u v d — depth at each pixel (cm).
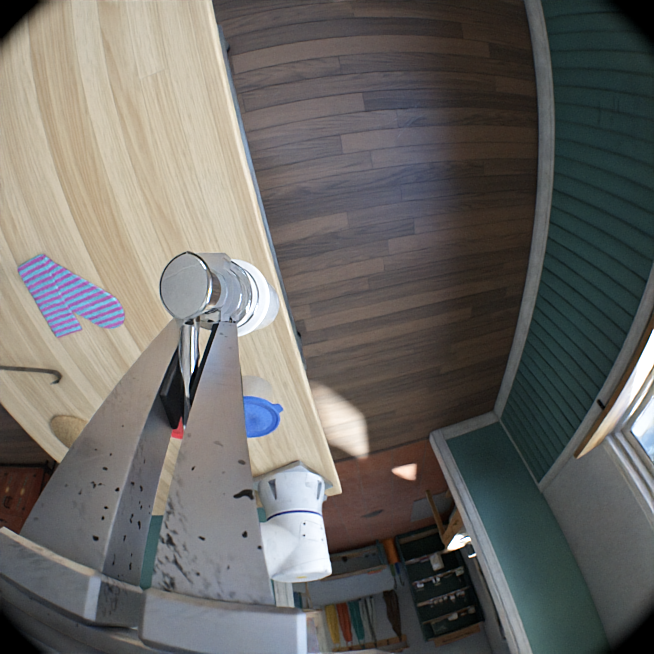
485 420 236.5
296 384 65.2
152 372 7.9
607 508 106.6
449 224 140.9
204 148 37.3
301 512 74.3
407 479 286.9
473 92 104.1
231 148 38.1
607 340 109.5
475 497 188.4
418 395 209.6
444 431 237.7
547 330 156.7
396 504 324.2
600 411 116.8
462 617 294.1
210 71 31.1
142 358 8.2
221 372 8.4
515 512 170.3
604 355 112.9
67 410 60.4
